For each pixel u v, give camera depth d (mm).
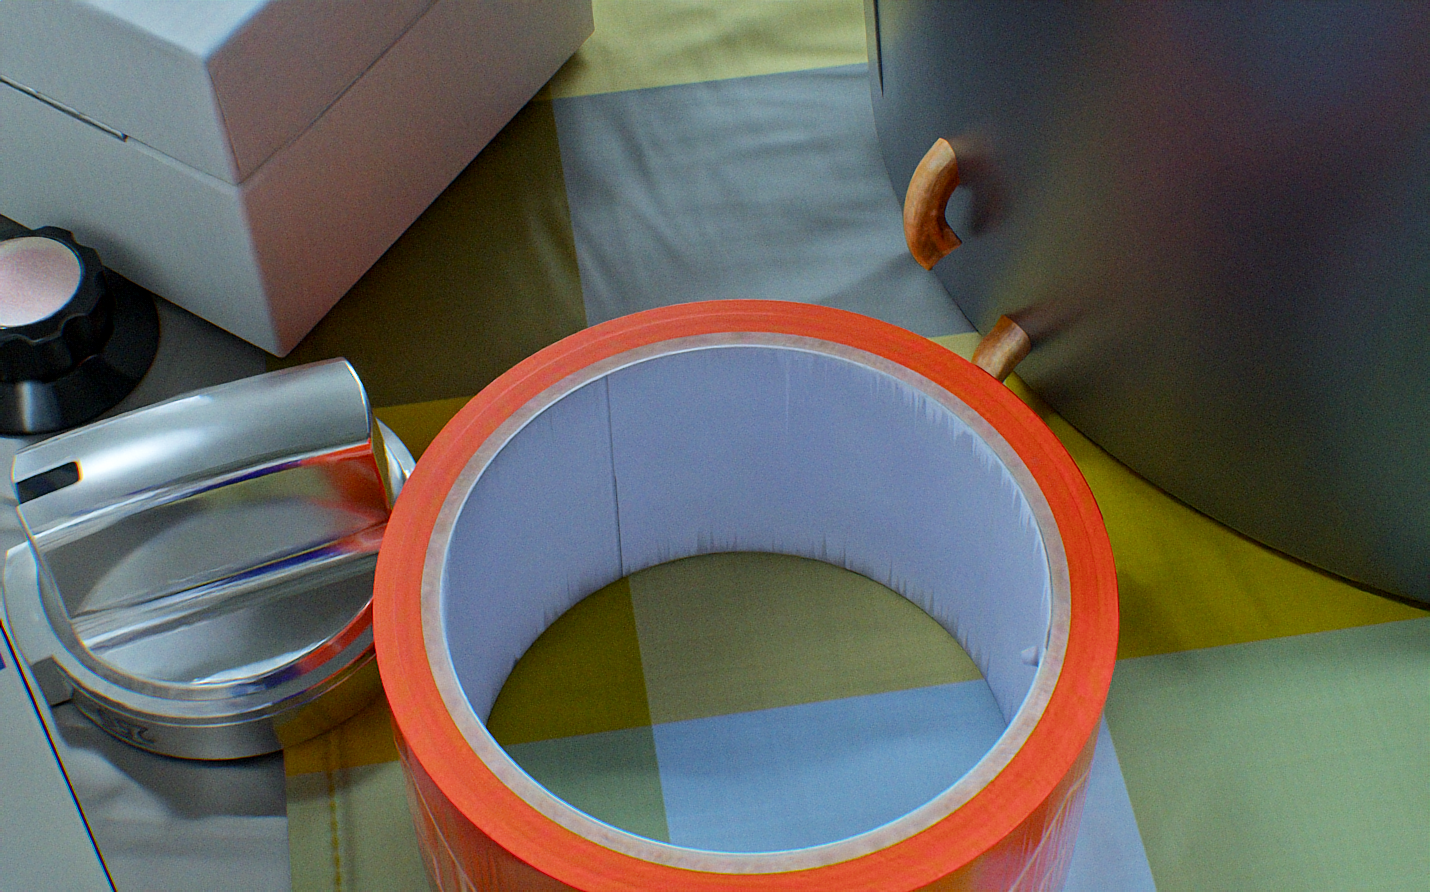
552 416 335
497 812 294
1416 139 291
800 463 359
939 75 366
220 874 346
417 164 414
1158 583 374
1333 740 356
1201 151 316
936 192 377
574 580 367
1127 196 335
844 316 343
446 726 302
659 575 376
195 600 354
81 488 342
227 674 348
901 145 403
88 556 343
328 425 347
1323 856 344
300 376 353
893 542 364
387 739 358
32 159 403
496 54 422
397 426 395
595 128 437
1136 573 375
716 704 361
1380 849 345
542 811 294
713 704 361
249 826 351
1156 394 364
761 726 359
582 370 337
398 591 314
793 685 363
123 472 342
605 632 369
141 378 403
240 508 347
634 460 354
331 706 355
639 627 370
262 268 386
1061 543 318
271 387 351
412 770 307
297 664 349
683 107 440
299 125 378
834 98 441
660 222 422
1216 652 366
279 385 352
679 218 423
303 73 374
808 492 364
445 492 324
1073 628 310
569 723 359
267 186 377
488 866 299
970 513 342
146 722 350
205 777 356
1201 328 344
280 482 346
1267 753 355
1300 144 302
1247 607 371
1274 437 352
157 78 362
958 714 359
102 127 381
